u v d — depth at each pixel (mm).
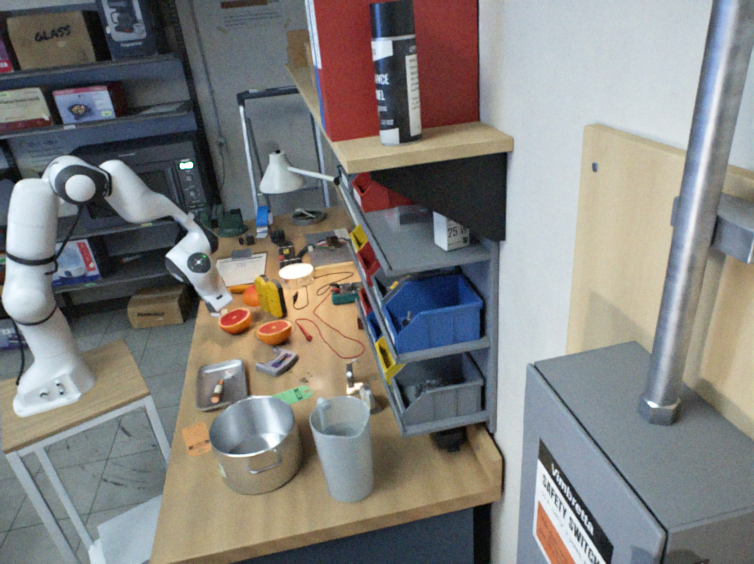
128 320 3838
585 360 537
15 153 3408
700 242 373
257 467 1142
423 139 848
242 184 3780
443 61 875
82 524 1932
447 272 1140
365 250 1385
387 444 1282
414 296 1126
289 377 1558
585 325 660
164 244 3858
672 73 469
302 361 1624
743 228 353
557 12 632
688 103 457
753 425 423
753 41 316
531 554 624
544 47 676
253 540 1076
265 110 3594
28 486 1424
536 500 577
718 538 375
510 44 768
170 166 3222
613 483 408
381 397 1440
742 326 417
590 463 440
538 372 528
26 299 1327
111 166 1420
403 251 999
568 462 482
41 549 2160
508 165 850
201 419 1426
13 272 1408
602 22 553
